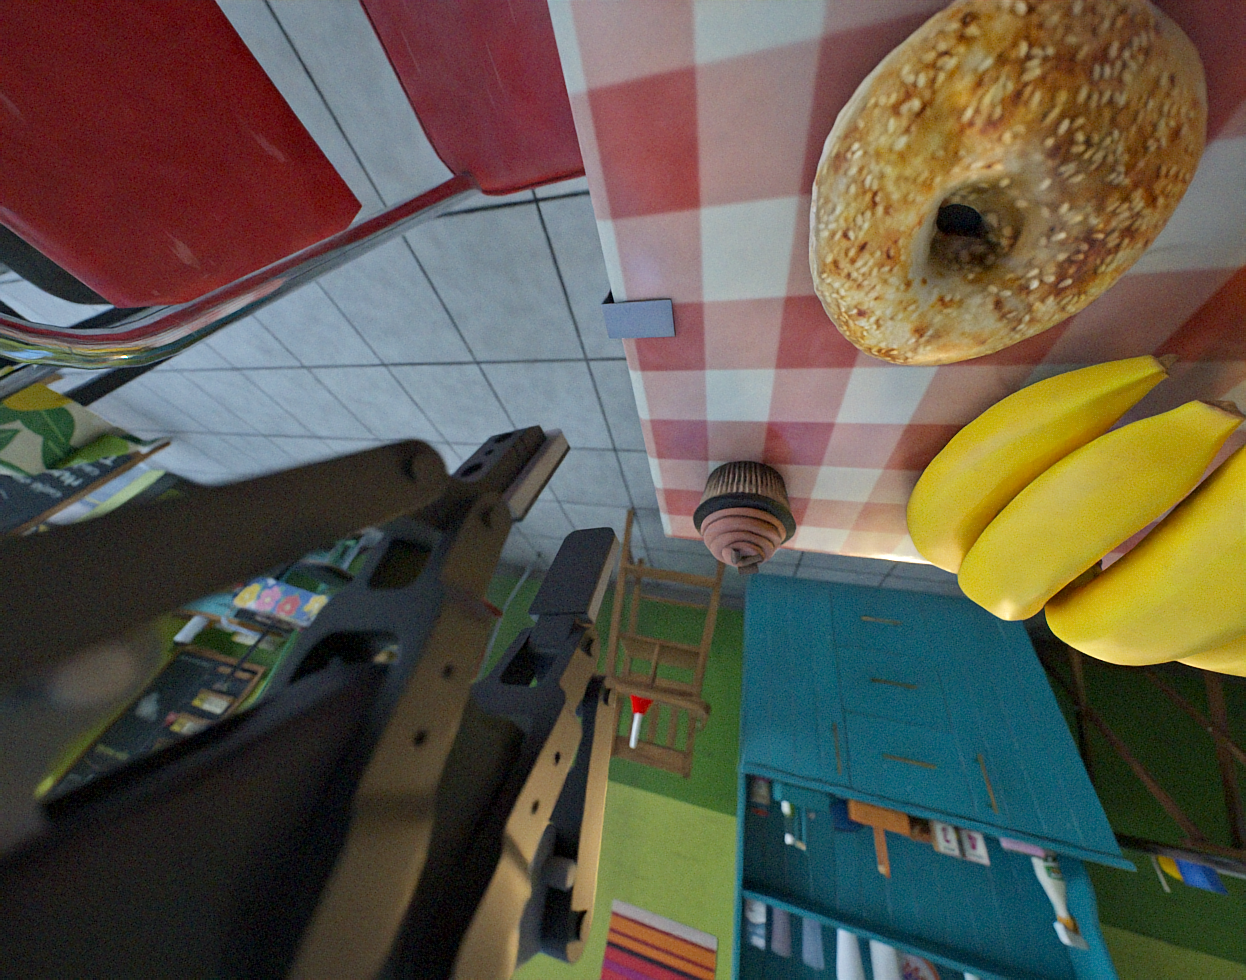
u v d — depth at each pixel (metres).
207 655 2.588
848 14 0.096
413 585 0.065
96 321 1.126
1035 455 0.151
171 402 1.835
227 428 1.929
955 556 0.211
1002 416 0.157
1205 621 0.126
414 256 0.955
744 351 0.177
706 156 0.124
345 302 1.119
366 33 0.646
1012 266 0.108
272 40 0.679
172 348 0.221
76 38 0.172
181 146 0.202
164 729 2.302
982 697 1.446
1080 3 0.074
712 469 0.250
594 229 0.816
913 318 0.119
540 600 0.119
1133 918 1.311
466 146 0.375
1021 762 1.313
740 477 0.227
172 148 0.199
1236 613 0.120
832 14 0.096
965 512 0.182
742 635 2.136
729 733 1.846
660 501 0.295
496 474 0.088
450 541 0.069
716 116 0.116
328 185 0.261
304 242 0.255
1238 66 0.090
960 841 1.298
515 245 0.880
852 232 0.106
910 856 1.478
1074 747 1.314
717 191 0.130
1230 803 1.322
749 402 0.200
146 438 2.255
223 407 1.767
